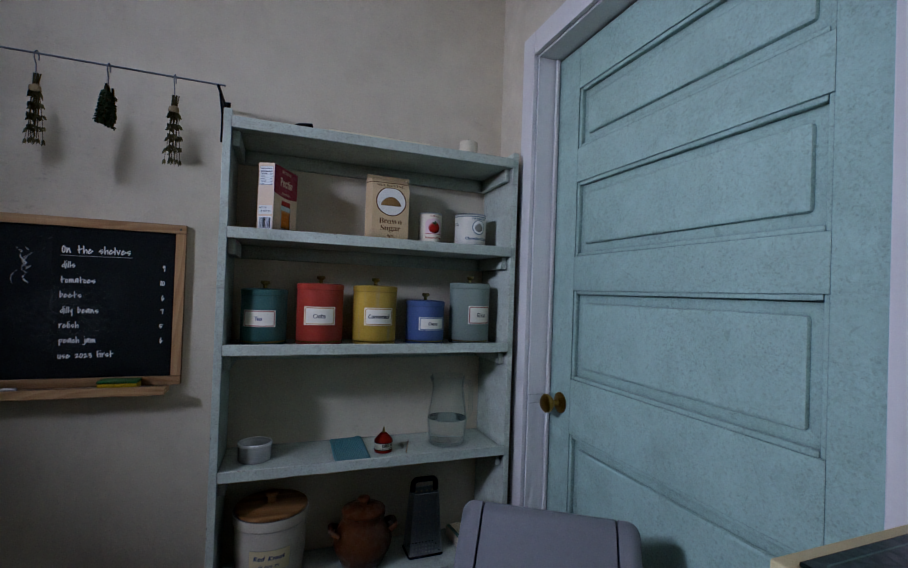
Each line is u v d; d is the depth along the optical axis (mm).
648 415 1064
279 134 1213
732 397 875
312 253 1434
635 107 1153
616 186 1206
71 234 1221
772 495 792
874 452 659
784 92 799
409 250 1359
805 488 743
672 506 998
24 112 1196
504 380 1460
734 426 867
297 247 1392
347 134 1266
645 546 1066
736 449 857
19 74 1192
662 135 1056
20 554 1194
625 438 1132
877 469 655
